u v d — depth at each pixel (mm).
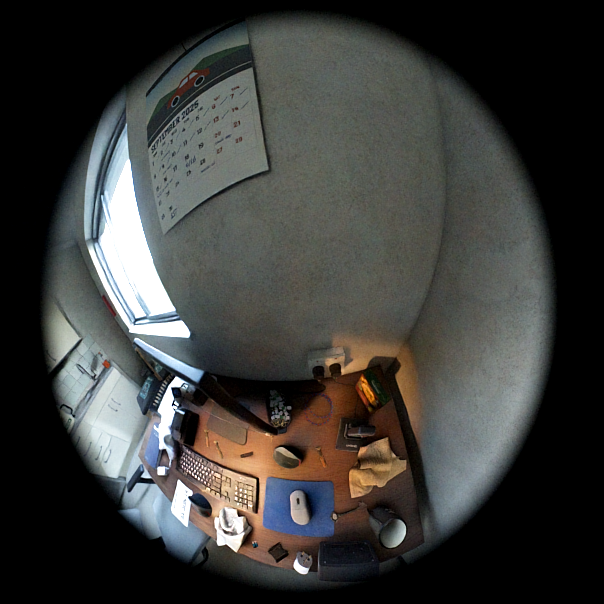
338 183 151
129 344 682
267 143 111
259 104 61
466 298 112
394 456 145
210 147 88
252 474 182
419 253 199
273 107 68
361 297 268
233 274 239
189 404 367
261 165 125
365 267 230
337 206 173
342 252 216
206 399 117
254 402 421
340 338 342
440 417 122
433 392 186
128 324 473
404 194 139
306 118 85
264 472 193
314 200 170
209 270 231
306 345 356
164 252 190
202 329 336
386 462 139
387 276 238
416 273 227
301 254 220
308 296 268
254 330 325
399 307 285
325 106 67
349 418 310
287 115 81
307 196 166
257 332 329
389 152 99
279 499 115
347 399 383
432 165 78
